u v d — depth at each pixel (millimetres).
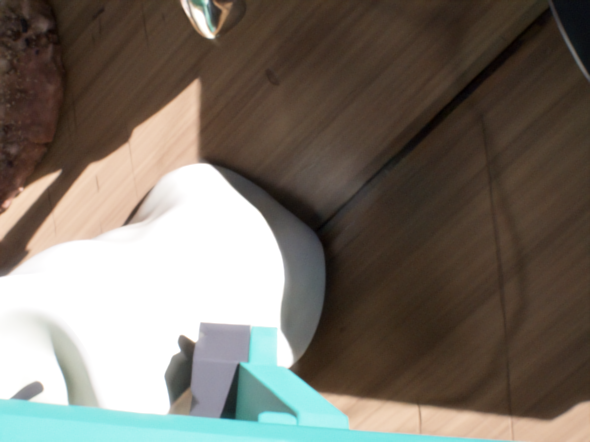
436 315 256
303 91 256
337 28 250
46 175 282
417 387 261
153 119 269
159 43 265
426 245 253
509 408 254
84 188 279
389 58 248
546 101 238
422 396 261
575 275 243
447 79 245
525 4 236
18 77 268
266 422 142
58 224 284
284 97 258
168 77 266
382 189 255
